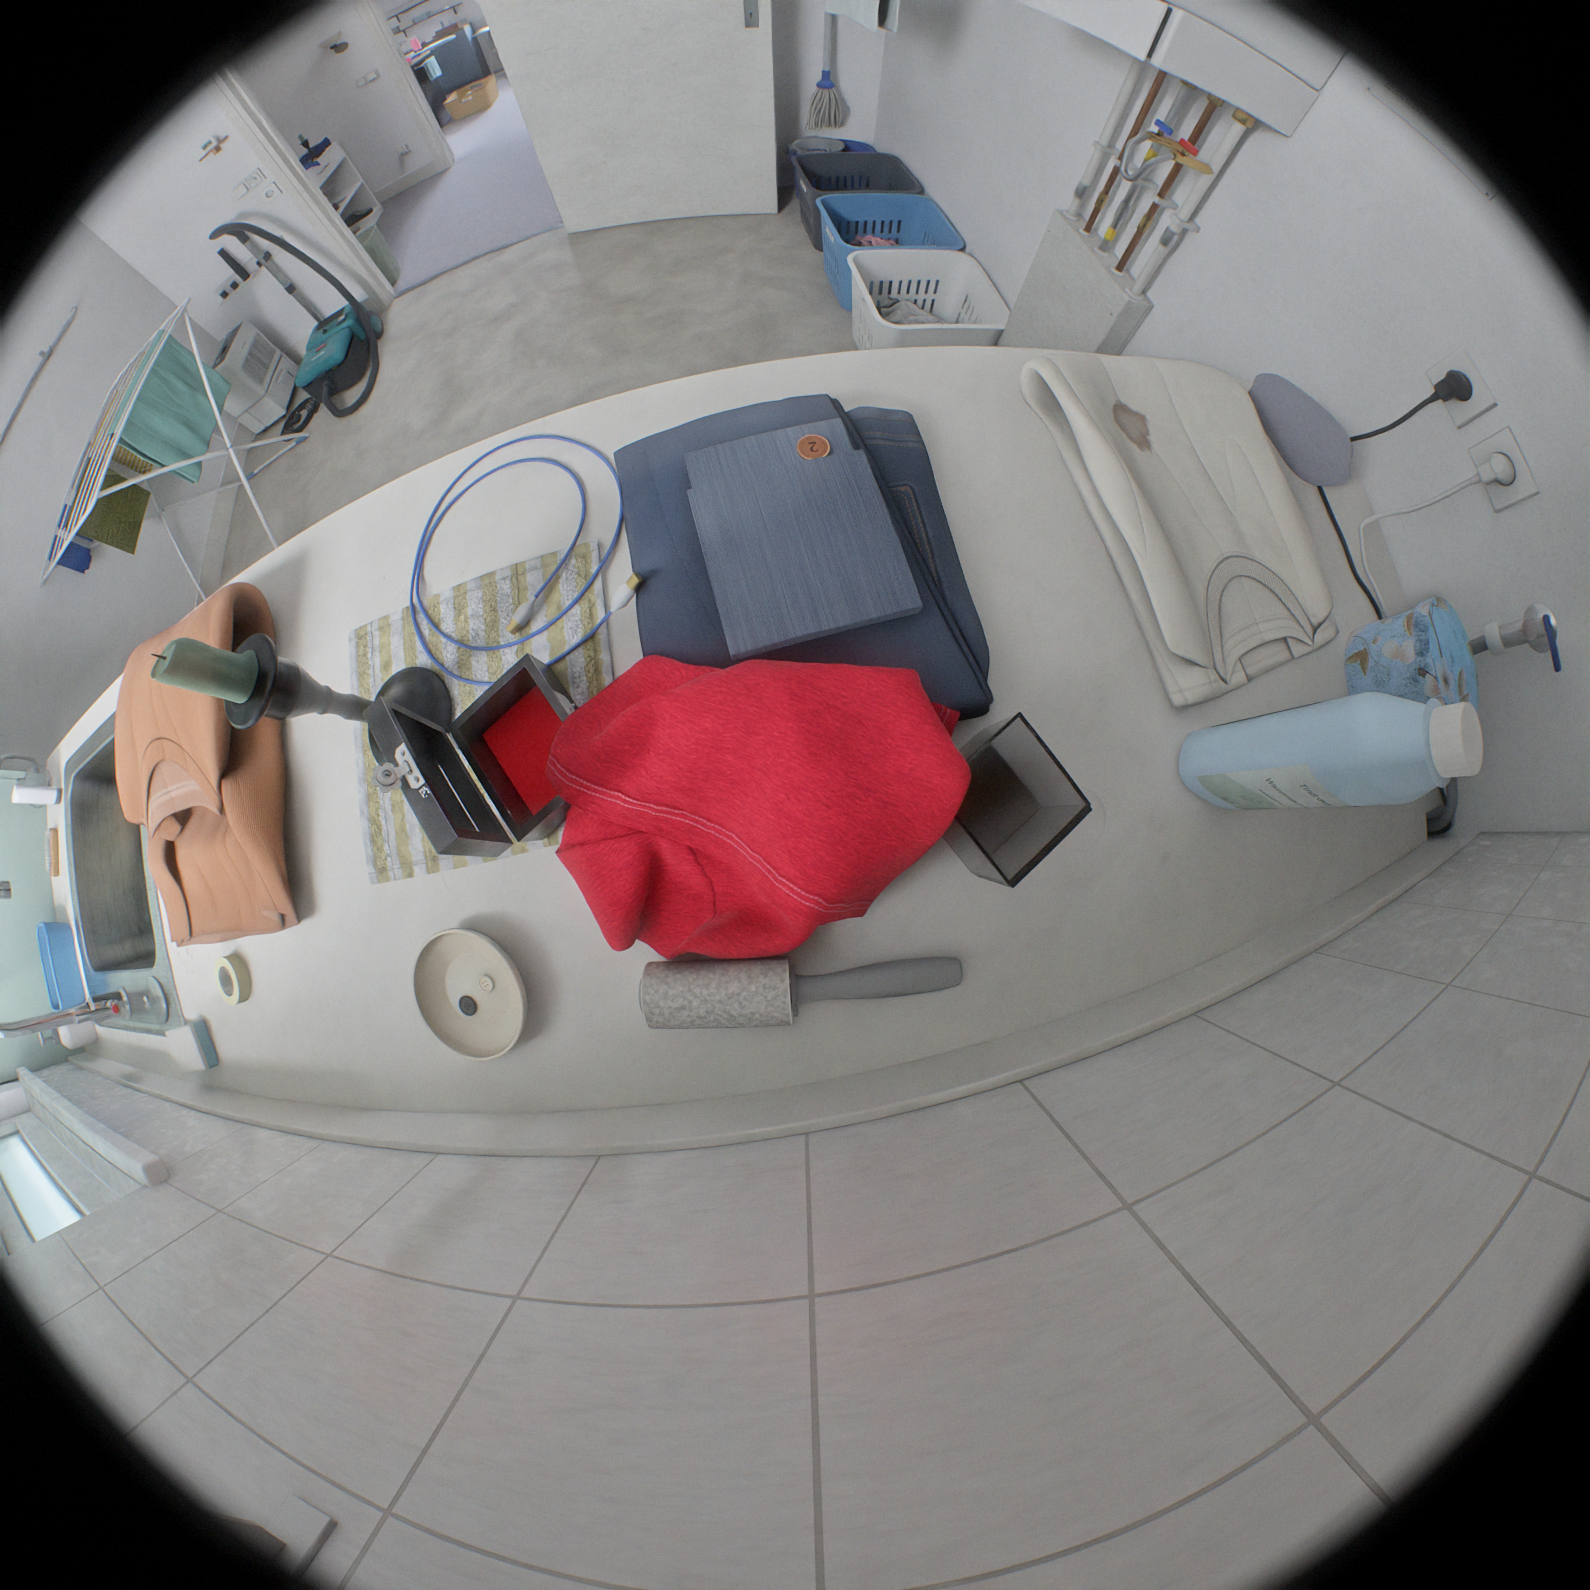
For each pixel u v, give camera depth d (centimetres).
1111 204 55.7
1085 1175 21.8
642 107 82.5
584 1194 28.2
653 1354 15.1
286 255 81.6
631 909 37.6
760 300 138.0
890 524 34.9
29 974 28.3
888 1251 20.5
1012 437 41.3
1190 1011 33.6
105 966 42.6
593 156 101.8
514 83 57.4
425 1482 5.6
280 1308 12.0
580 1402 12.0
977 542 40.9
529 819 37.9
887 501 38.0
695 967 36.5
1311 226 23.5
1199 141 27.6
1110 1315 12.7
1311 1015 25.7
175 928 38.4
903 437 39.0
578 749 34.8
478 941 38.7
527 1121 37.5
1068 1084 30.9
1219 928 39.7
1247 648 39.5
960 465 41.2
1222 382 36.2
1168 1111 24.1
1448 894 27.9
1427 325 17.3
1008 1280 16.6
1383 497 38.9
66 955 36.2
